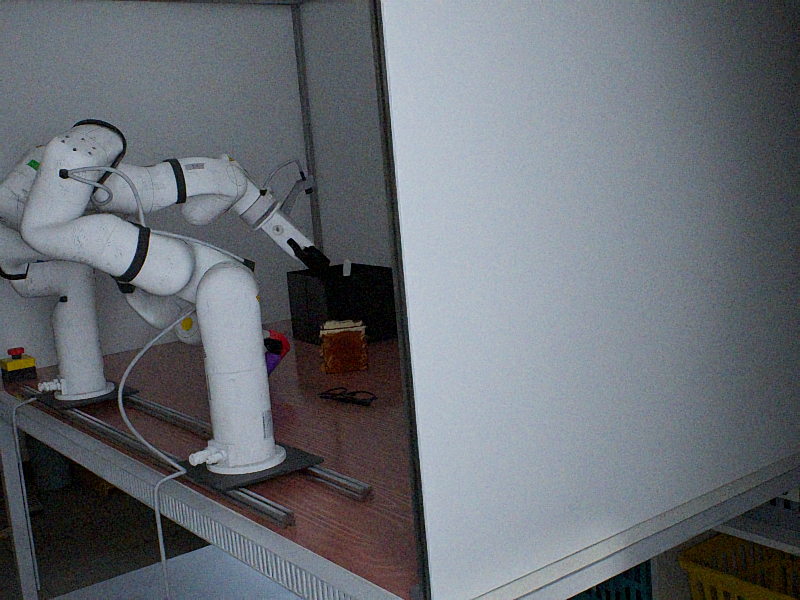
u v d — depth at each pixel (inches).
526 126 41.84
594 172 44.63
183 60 109.92
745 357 52.96
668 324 48.71
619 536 47.94
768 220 53.35
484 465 41.77
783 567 99.07
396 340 101.12
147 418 77.64
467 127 39.84
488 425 41.74
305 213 121.05
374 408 74.78
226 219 114.56
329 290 98.01
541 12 41.89
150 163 108.43
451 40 39.00
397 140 37.74
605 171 45.08
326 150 117.97
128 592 104.65
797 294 55.63
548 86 42.46
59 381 82.47
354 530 50.75
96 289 105.75
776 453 55.49
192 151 111.36
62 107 102.18
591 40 43.89
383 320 101.39
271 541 50.53
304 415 74.48
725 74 50.07
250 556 51.54
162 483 61.47
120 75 105.68
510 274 41.89
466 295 40.45
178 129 110.14
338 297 98.51
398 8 37.32
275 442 64.28
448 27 38.86
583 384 45.21
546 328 43.46
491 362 41.58
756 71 51.68
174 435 71.97
